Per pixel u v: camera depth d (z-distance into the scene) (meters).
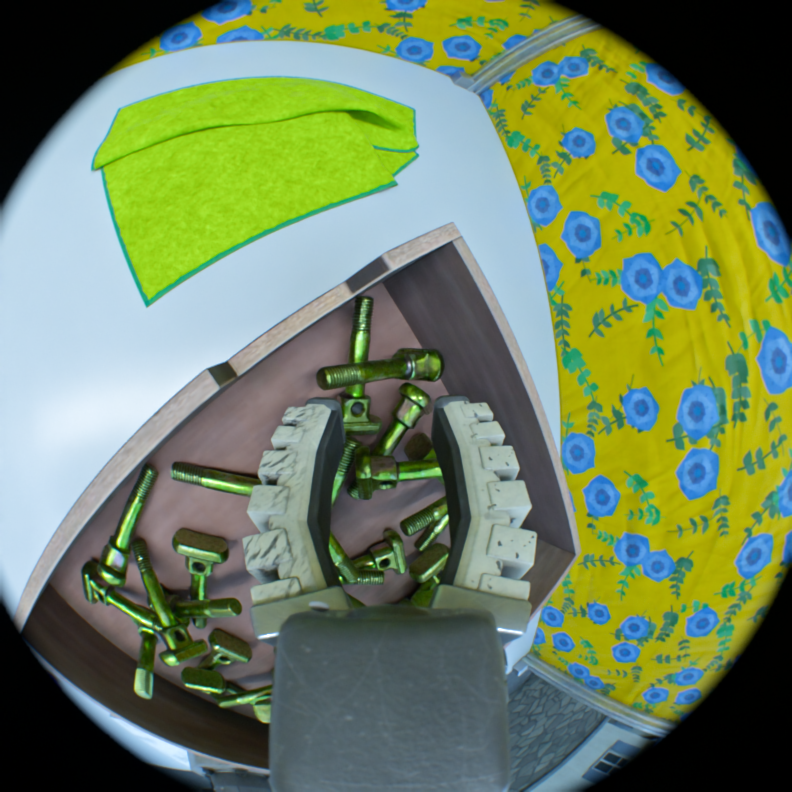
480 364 0.153
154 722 0.052
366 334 0.143
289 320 0.106
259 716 0.098
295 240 0.212
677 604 0.190
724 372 0.159
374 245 0.244
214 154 0.164
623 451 0.300
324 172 0.213
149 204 0.146
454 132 0.281
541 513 0.198
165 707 0.075
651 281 0.222
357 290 0.113
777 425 0.089
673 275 0.193
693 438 0.205
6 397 0.087
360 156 0.217
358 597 0.176
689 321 0.191
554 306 0.360
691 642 0.136
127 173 0.125
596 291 0.295
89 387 0.143
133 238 0.146
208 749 0.062
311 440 0.094
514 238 0.330
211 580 0.132
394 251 0.100
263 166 0.188
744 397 0.136
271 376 0.146
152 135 0.119
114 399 0.156
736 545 0.126
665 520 0.239
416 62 0.241
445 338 0.162
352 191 0.228
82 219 0.113
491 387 0.158
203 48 0.099
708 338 0.172
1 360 0.080
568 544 0.191
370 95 0.221
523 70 0.205
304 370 0.154
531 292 0.346
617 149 0.180
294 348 0.151
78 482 0.137
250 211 0.190
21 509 0.092
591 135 0.199
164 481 0.121
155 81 0.092
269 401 0.147
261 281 0.204
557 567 0.193
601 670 0.284
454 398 0.109
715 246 0.127
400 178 0.251
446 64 0.242
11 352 0.089
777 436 0.089
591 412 0.341
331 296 0.112
